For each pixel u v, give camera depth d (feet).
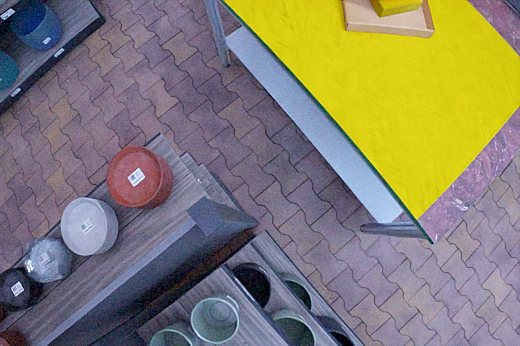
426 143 3.083
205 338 2.109
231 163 5.773
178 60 6.160
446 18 3.373
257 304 2.575
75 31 5.812
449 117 3.135
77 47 6.278
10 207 5.617
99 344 1.895
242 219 2.494
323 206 5.626
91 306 1.327
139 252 2.565
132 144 5.848
